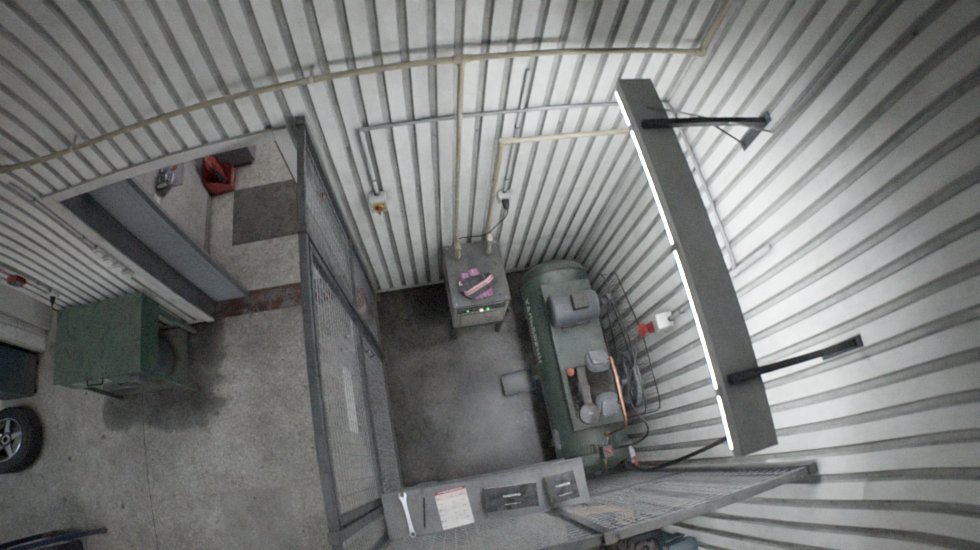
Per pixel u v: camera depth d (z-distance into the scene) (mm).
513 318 3918
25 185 1593
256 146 4282
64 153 1429
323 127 1938
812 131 1357
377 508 2112
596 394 2825
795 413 1647
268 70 1574
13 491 3020
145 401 3440
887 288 1156
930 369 1032
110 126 1504
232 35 1351
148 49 1272
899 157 1027
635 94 1566
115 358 2668
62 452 3185
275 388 3591
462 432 3602
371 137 2081
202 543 3133
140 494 3185
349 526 1503
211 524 3194
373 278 3637
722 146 1866
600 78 1976
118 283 2721
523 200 2924
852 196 1239
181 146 1790
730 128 1807
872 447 1267
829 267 1412
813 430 1558
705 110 1925
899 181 1059
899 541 1120
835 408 1426
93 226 2074
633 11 1618
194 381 3542
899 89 980
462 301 3100
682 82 2044
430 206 2773
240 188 4126
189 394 3504
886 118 1038
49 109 1294
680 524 2769
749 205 1771
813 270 1474
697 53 1763
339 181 2371
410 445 3541
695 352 2374
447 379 3723
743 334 1311
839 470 1408
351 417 2089
